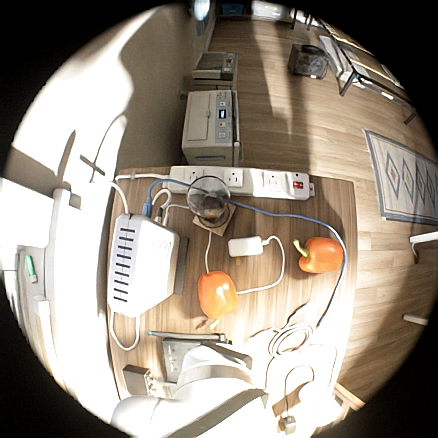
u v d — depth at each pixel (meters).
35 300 0.198
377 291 1.081
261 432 0.074
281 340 0.385
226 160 0.840
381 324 1.035
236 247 0.376
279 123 1.282
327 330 0.383
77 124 0.284
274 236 0.396
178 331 0.396
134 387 0.337
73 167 0.303
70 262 0.296
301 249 0.377
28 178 0.189
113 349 0.389
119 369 0.379
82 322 0.326
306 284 0.402
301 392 0.333
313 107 1.305
